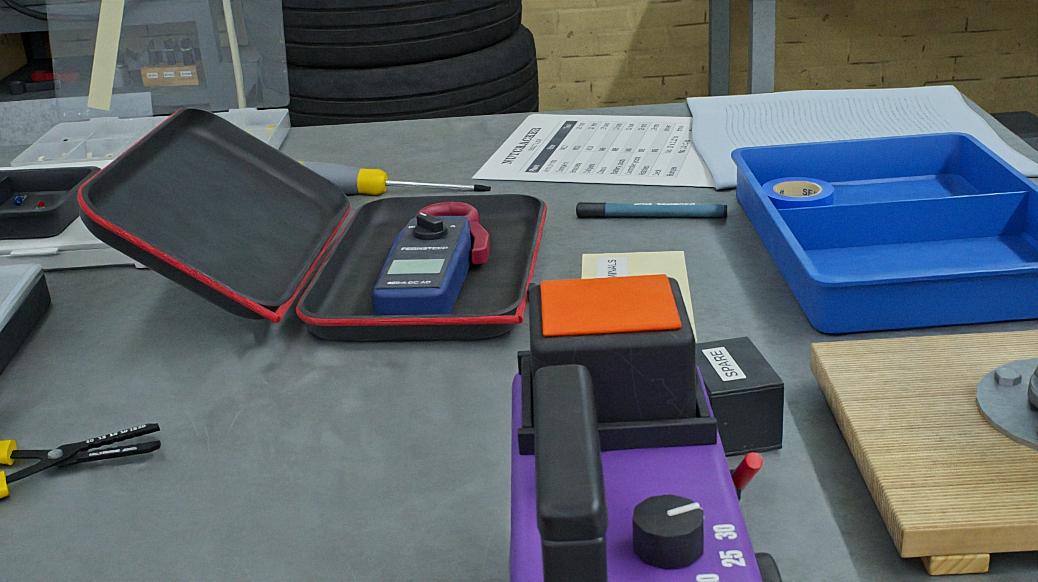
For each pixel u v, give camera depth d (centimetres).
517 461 51.9
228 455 73.3
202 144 104.1
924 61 325.6
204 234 92.6
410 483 69.2
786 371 78.3
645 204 104.6
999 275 80.8
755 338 82.9
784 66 326.2
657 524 44.2
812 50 324.3
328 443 73.9
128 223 88.1
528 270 90.4
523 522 47.6
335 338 86.1
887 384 70.1
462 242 93.9
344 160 125.8
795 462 68.6
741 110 131.4
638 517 44.6
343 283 95.3
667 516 44.6
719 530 46.1
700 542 44.3
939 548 57.9
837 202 104.4
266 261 94.3
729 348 72.2
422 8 240.4
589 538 39.0
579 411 43.9
